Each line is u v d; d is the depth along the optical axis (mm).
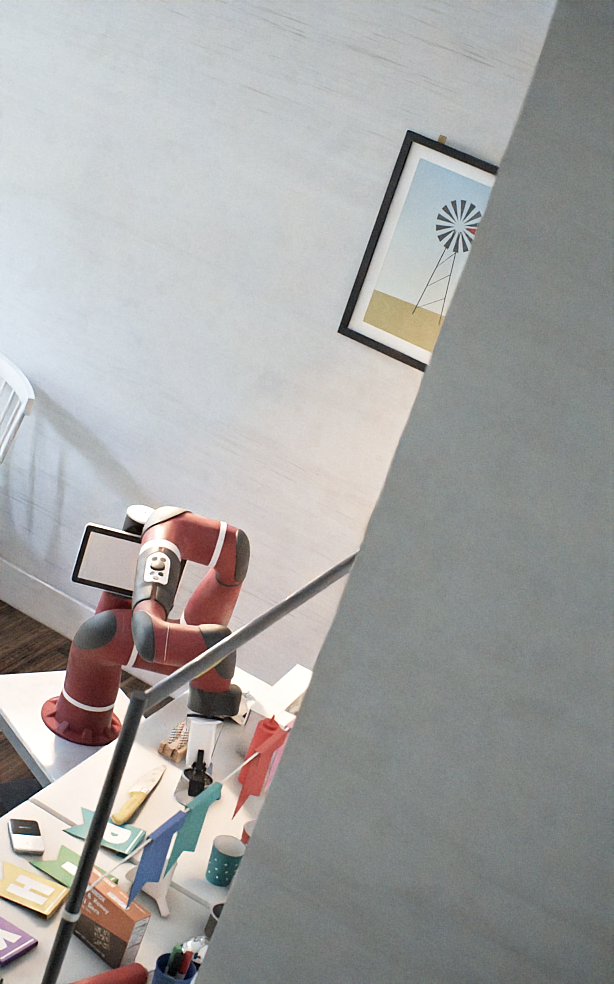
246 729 3794
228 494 5143
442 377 1704
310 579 5084
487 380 1683
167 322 5098
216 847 3351
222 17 4780
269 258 4896
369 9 4577
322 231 4801
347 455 4933
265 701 3821
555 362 1646
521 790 1771
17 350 5369
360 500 4948
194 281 5024
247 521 5135
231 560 3615
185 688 5363
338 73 4664
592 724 1717
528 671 1736
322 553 5045
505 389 1676
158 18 4872
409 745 1819
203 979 2027
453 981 1866
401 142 4631
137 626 3291
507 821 1788
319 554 5051
